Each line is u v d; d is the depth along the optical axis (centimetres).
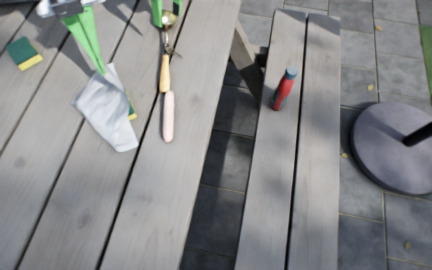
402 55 162.4
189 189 54.1
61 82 65.3
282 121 93.9
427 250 116.7
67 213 52.2
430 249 116.9
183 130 59.6
